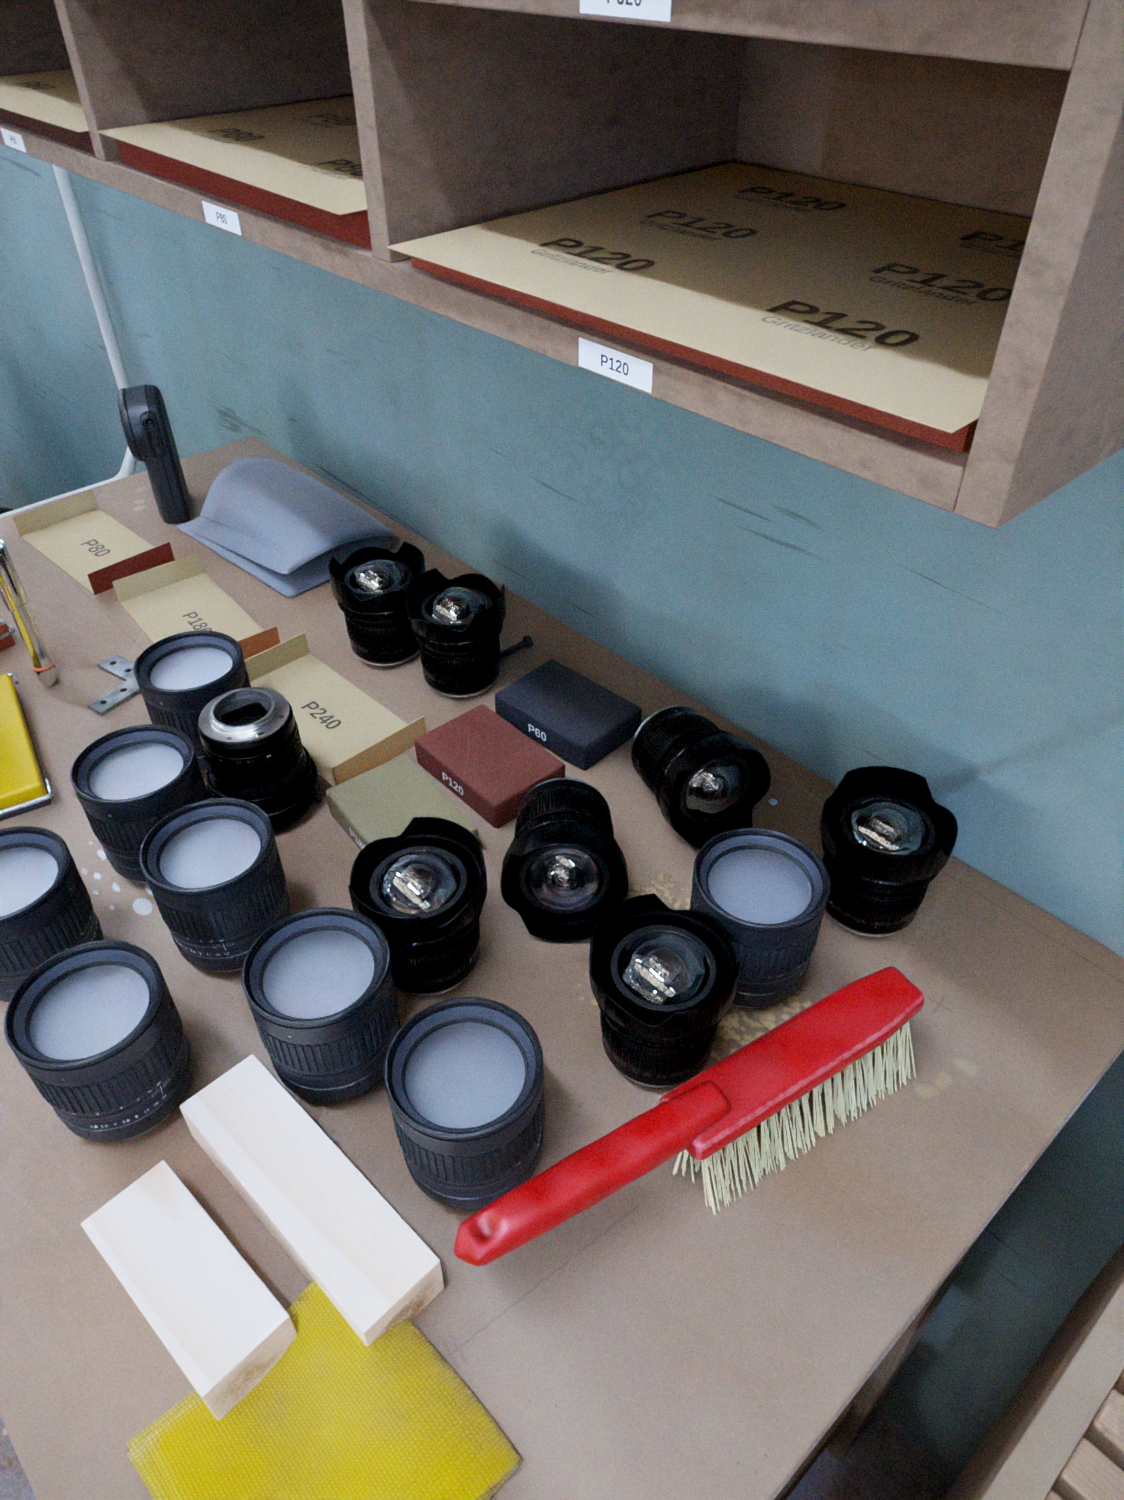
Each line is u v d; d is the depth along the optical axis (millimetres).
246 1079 552
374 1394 449
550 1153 550
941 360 344
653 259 436
